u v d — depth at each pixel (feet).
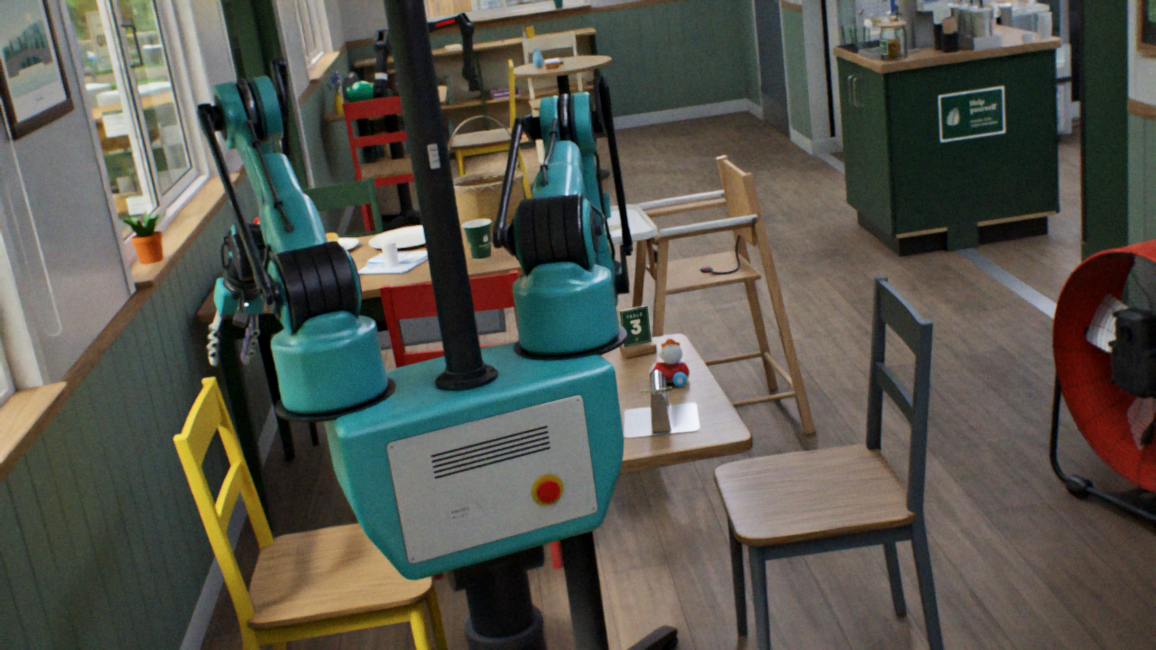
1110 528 11.858
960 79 19.694
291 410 6.148
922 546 9.508
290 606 9.272
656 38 34.033
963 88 19.739
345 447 5.922
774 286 14.224
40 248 9.470
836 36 26.980
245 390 13.591
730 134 31.925
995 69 19.696
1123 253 11.286
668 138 32.472
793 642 10.781
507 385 6.153
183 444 8.758
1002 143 20.045
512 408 6.134
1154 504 11.893
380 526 6.060
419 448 6.023
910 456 9.334
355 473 5.958
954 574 11.458
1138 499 12.033
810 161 27.910
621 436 6.374
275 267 5.986
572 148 6.964
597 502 6.409
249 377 15.799
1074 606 10.750
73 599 9.036
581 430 6.278
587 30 33.135
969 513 12.459
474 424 6.085
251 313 8.103
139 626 10.350
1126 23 14.863
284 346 6.060
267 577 9.735
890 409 15.011
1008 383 15.282
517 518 6.281
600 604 9.975
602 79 7.317
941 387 15.426
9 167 9.108
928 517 12.488
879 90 19.850
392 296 11.719
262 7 22.461
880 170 20.428
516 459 6.201
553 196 6.441
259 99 6.600
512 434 6.162
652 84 34.375
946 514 12.498
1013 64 19.698
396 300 11.727
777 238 22.496
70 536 9.169
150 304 12.026
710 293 20.036
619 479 14.173
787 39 29.133
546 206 6.349
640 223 14.373
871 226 21.902
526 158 32.387
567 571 9.863
